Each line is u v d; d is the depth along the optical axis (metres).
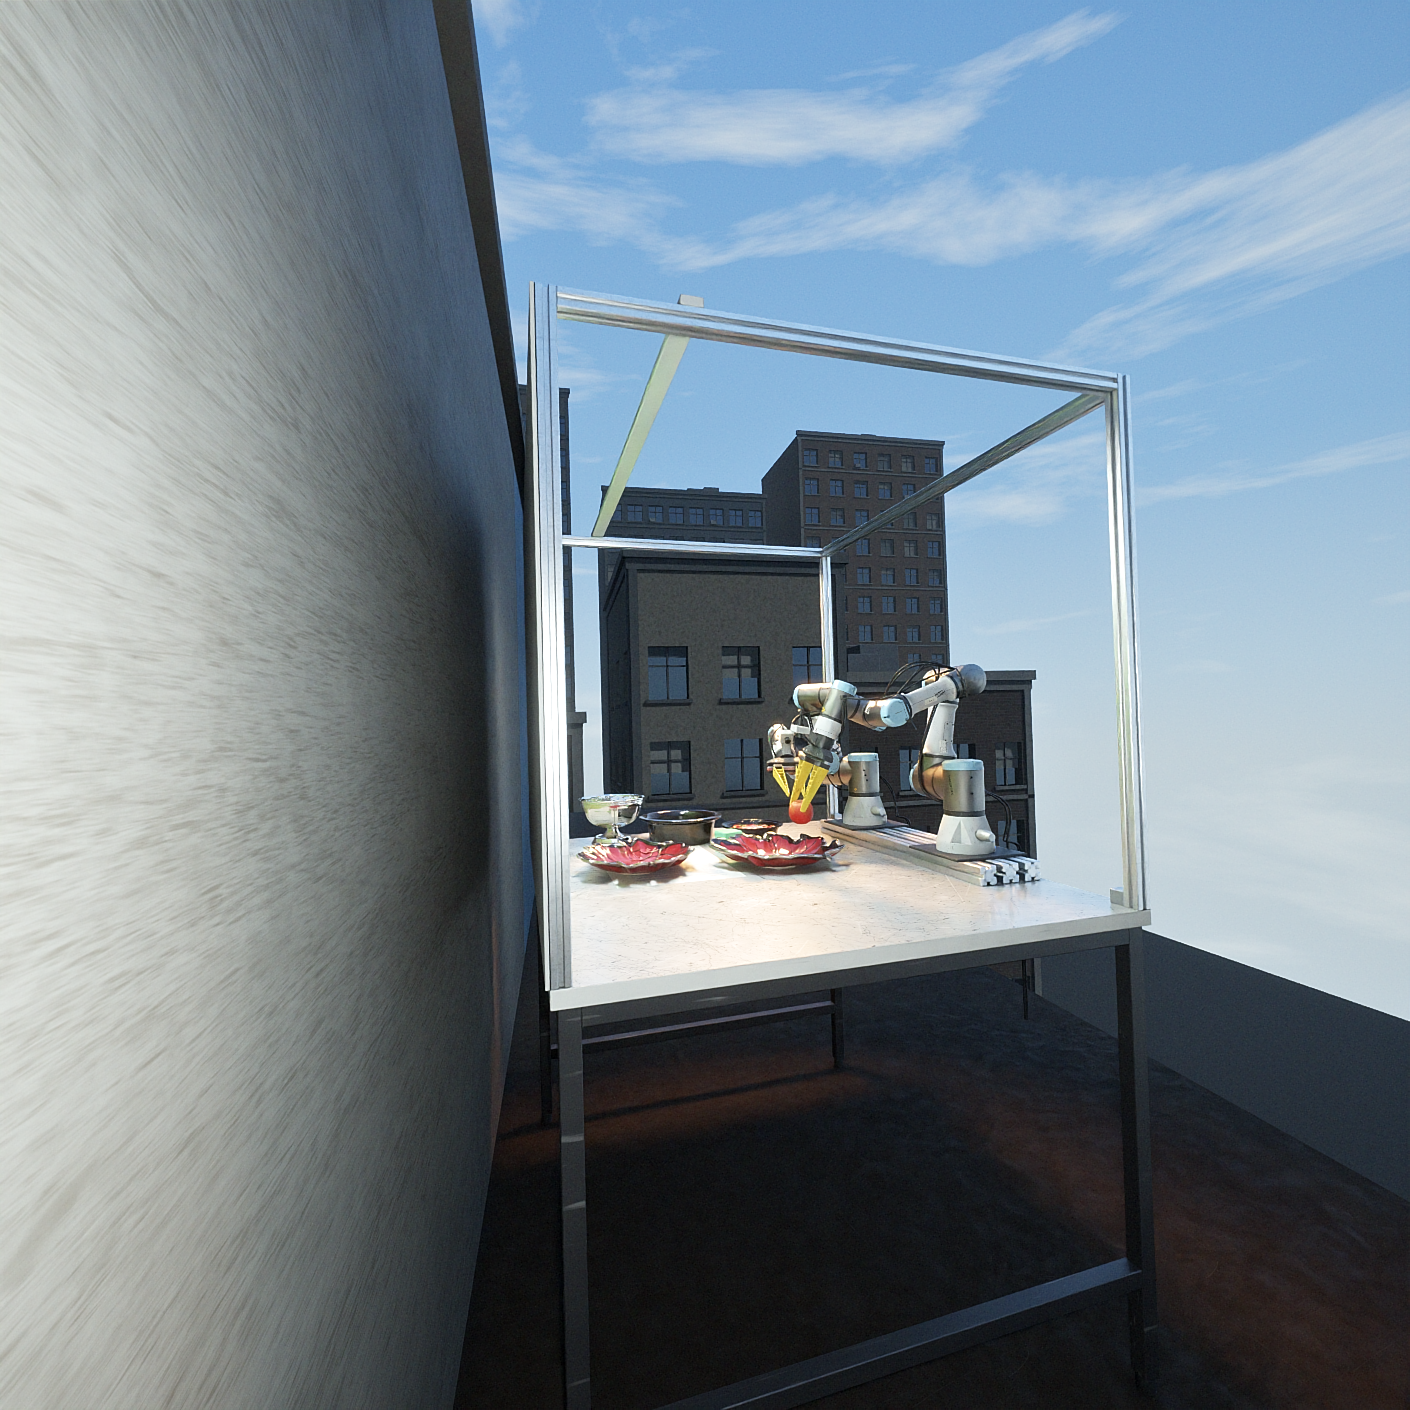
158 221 0.367
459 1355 1.235
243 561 0.458
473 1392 1.191
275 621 0.507
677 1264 1.461
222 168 0.441
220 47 0.442
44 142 0.286
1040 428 1.347
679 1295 1.382
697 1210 1.622
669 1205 1.642
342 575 0.668
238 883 0.440
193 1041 0.383
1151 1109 1.984
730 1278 1.421
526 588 1.630
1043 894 1.281
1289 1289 1.356
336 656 0.644
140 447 0.347
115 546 0.325
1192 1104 2.004
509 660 2.869
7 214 0.265
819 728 1.579
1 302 0.261
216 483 0.424
